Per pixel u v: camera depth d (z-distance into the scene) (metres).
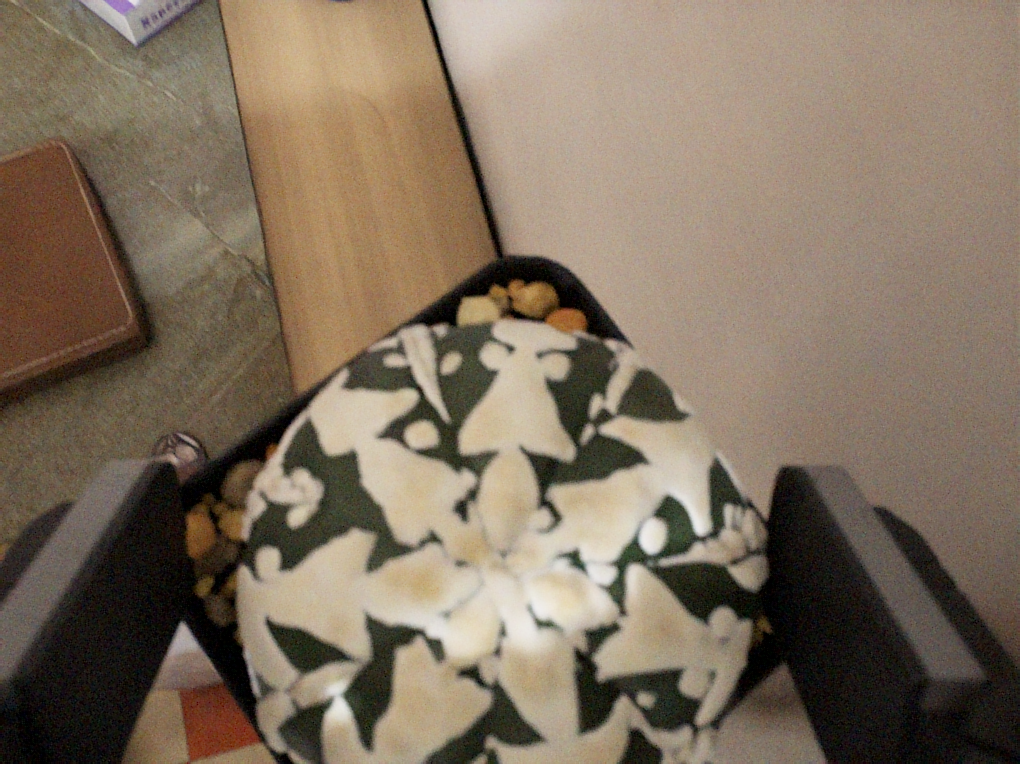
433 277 0.400
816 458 0.168
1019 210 0.106
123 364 0.367
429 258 0.403
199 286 0.383
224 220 0.396
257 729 0.105
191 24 0.432
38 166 0.376
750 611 0.098
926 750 0.073
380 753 0.085
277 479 0.096
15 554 0.090
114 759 0.086
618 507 0.088
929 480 0.135
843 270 0.145
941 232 0.120
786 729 0.182
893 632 0.077
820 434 0.164
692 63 0.182
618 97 0.228
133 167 0.401
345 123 0.424
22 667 0.071
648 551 0.091
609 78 0.231
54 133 0.403
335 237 0.402
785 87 0.150
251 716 0.106
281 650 0.089
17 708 0.071
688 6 0.178
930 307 0.126
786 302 0.166
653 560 0.092
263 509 0.097
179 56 0.425
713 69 0.174
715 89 0.175
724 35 0.167
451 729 0.084
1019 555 0.119
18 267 0.359
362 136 0.423
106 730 0.085
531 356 0.097
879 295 0.137
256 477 0.113
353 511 0.091
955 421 0.126
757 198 0.168
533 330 0.102
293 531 0.091
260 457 0.119
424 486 0.088
